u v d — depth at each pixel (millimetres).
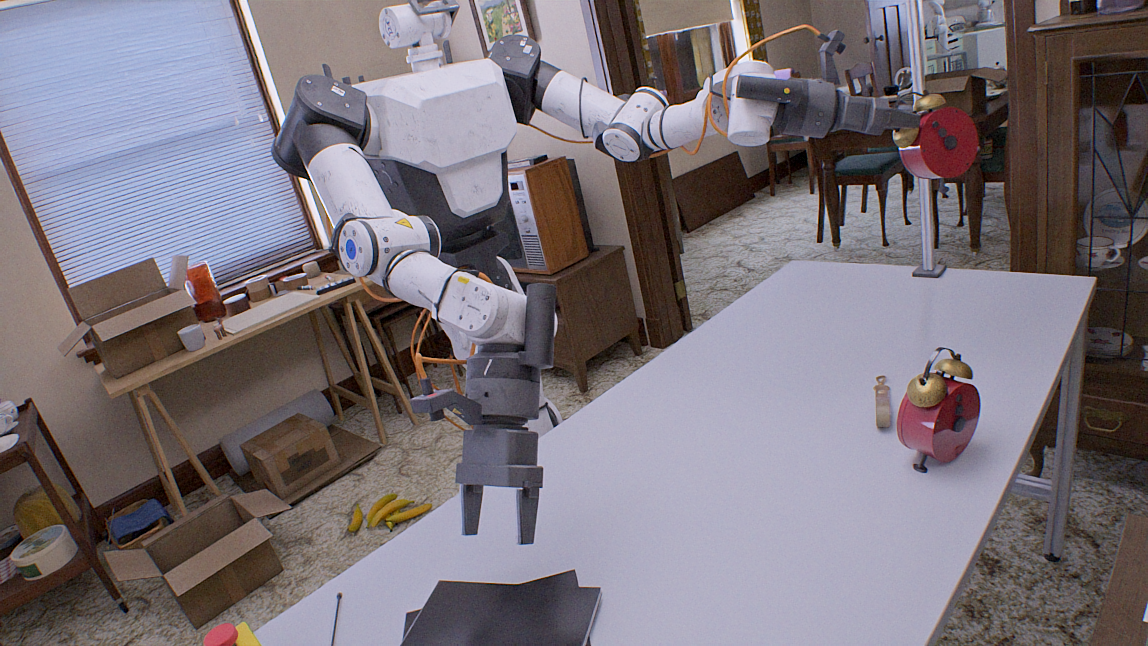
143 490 2781
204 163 2923
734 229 4847
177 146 2829
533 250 2791
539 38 2934
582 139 3010
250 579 2120
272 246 3195
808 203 5051
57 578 1983
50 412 2516
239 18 2938
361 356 2809
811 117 961
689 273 4147
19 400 2433
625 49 2761
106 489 2690
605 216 3115
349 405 3428
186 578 1896
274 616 1988
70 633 2099
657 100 1180
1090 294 1163
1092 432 1562
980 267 3164
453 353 1318
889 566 710
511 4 2925
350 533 2335
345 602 876
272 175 3146
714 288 3790
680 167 5081
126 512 2579
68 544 2082
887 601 667
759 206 5312
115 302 2477
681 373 1280
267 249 3216
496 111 1133
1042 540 1536
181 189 2872
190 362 2295
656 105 1178
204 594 2010
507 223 2848
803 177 5938
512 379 727
